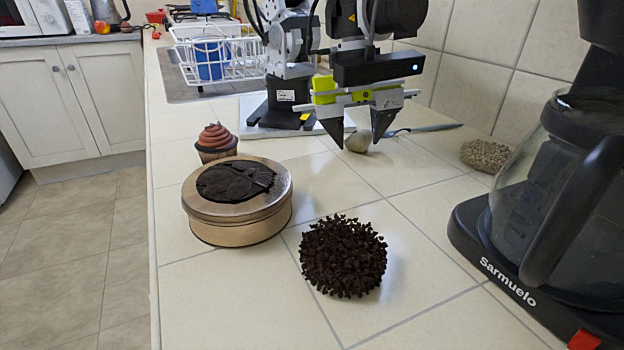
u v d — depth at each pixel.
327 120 0.468
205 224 0.316
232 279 0.295
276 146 0.531
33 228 1.665
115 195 1.922
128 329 1.185
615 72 0.280
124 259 1.482
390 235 0.346
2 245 1.558
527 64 0.486
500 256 0.269
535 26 0.464
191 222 0.335
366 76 0.388
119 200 1.878
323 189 0.422
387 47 0.774
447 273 0.301
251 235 0.323
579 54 0.423
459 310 0.268
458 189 0.423
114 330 1.182
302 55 0.558
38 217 1.743
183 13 1.514
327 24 0.437
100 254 1.509
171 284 0.290
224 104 0.709
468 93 0.594
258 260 0.315
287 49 0.537
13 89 1.681
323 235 0.313
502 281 0.274
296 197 0.406
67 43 1.659
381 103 0.468
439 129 0.593
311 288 0.286
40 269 1.431
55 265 1.451
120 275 1.402
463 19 0.569
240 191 0.329
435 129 0.587
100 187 1.995
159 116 0.646
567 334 0.232
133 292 1.325
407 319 0.260
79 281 1.373
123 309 1.257
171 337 0.247
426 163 0.482
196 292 0.282
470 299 0.277
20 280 1.377
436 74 0.655
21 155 1.842
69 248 1.542
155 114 0.656
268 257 0.318
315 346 0.241
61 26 1.646
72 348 1.124
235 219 0.305
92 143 1.970
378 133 0.502
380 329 0.253
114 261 1.471
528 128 0.506
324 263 0.279
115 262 1.466
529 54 0.480
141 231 1.647
